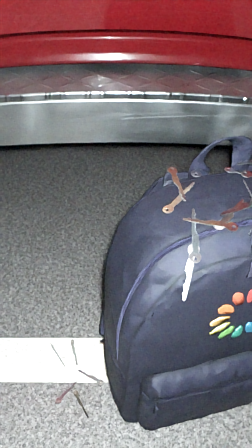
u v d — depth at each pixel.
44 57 0.581
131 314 0.457
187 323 0.461
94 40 0.559
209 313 0.454
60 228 1.014
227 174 0.447
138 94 0.551
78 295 0.886
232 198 0.421
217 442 0.691
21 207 1.067
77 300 0.878
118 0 0.488
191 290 0.415
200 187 0.433
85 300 0.877
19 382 0.766
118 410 0.730
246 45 0.550
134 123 0.591
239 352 0.564
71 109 0.573
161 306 0.429
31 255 0.960
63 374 0.775
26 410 0.733
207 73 0.594
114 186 1.113
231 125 0.585
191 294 0.418
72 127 0.598
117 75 0.584
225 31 0.523
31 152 1.228
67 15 0.511
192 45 0.558
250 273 0.404
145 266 0.420
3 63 0.587
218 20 0.506
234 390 0.612
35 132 0.605
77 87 0.558
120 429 0.709
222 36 0.552
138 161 1.186
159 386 0.545
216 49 0.560
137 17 0.513
